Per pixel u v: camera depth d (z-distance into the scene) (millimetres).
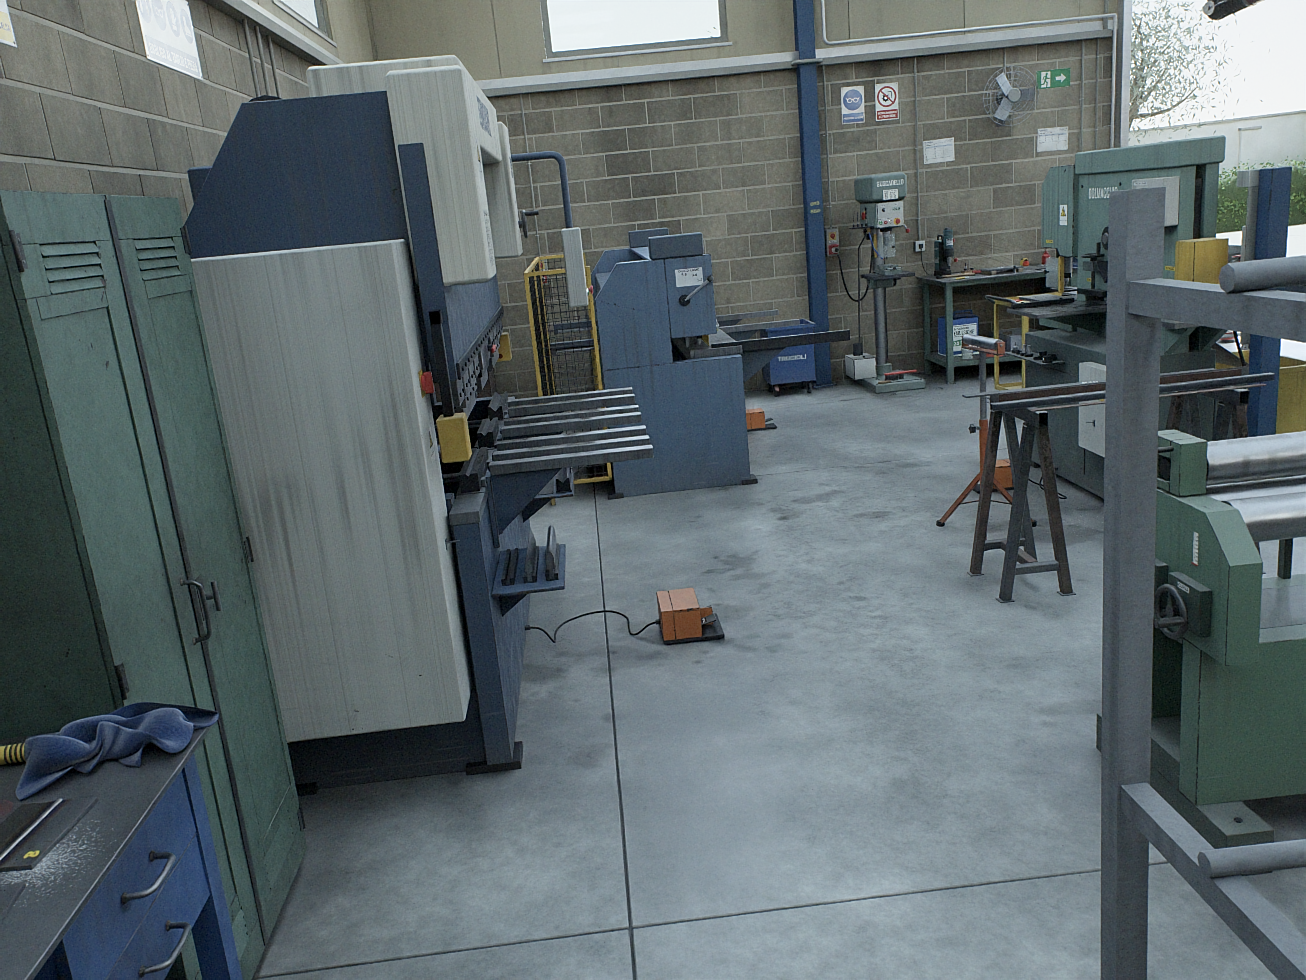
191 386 2571
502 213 4790
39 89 3116
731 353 6609
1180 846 885
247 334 2878
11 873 1534
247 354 2890
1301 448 2700
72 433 1965
